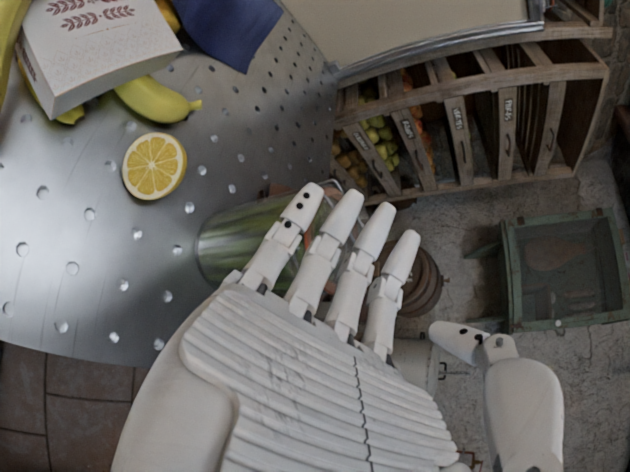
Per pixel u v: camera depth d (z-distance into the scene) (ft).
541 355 3.279
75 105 0.436
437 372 3.645
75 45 0.337
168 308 0.787
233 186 1.102
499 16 1.231
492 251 4.164
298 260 0.717
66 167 0.519
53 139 0.474
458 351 0.287
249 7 0.940
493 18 1.272
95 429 1.766
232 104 1.108
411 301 3.494
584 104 1.548
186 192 0.893
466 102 3.351
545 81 1.417
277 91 1.414
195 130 0.933
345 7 1.541
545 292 2.849
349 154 3.837
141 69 0.558
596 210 2.537
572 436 2.208
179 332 0.164
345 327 0.325
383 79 2.440
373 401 0.167
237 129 1.131
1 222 0.349
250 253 0.737
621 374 2.028
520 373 0.180
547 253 3.205
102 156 0.619
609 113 2.298
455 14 1.371
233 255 0.761
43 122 0.437
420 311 3.918
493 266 4.421
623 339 2.254
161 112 0.714
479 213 4.911
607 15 0.969
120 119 0.663
